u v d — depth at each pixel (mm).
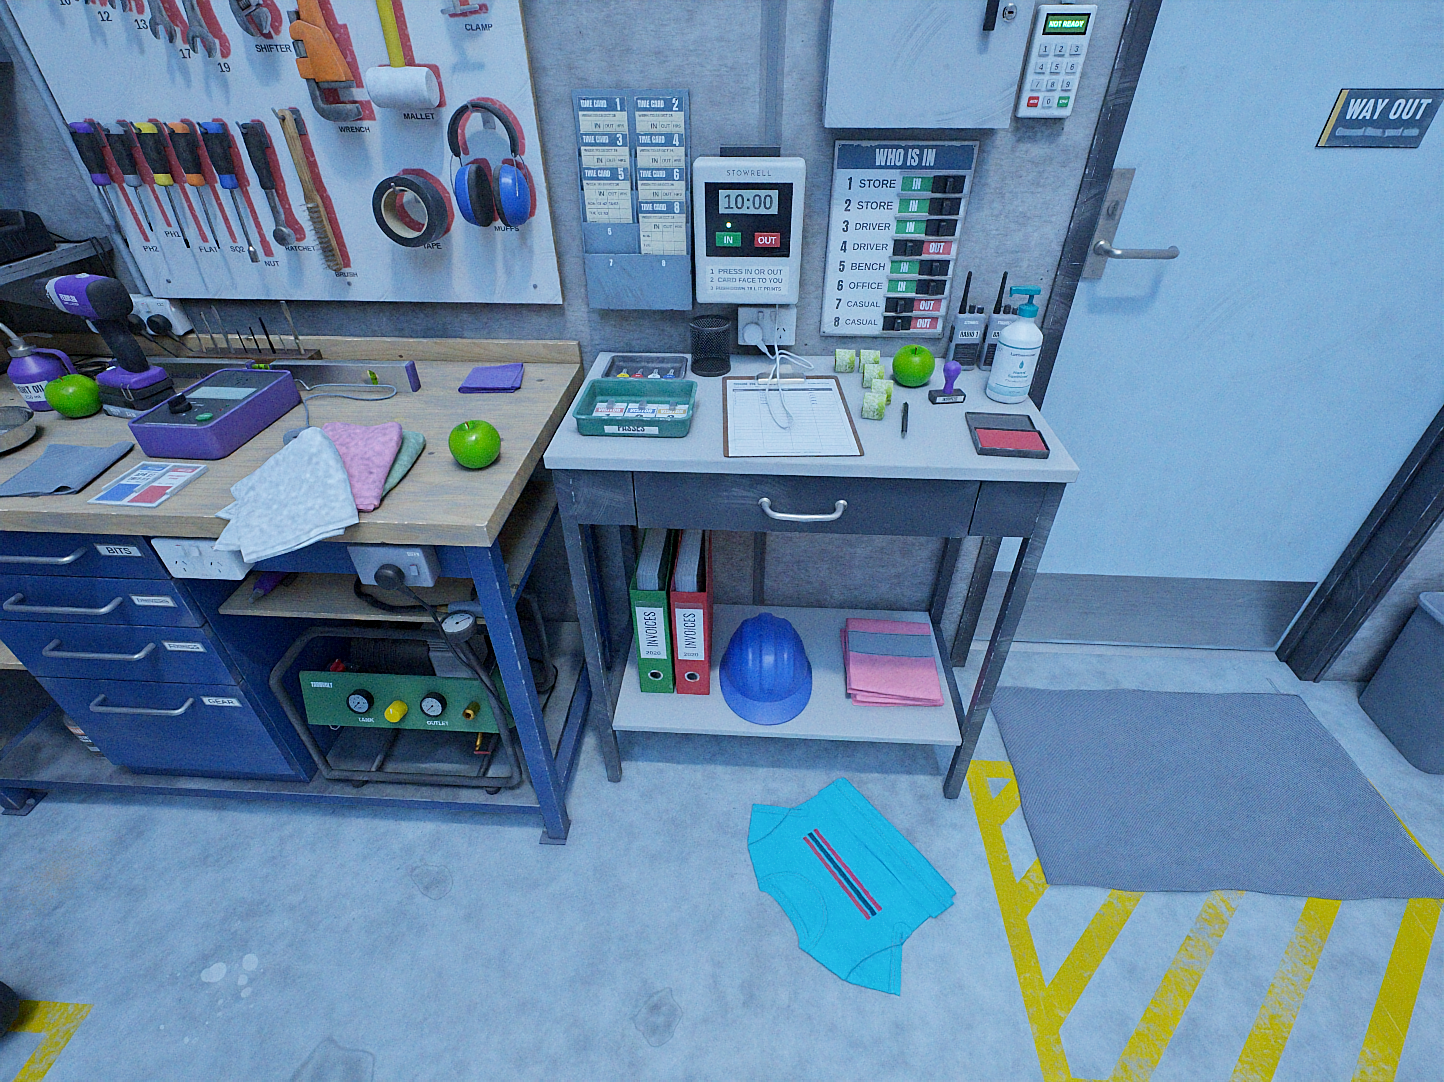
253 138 1191
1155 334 1471
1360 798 1612
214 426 1108
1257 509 1715
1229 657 1988
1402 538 1625
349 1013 1273
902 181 1228
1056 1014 1268
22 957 1352
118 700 1337
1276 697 1857
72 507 1020
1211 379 1523
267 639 1361
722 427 1177
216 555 1052
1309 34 1157
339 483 974
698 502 1154
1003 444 1097
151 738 1407
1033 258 1302
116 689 1316
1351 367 1489
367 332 1468
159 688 1307
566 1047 1230
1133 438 1619
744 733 1526
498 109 1145
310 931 1390
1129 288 1418
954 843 1536
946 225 1250
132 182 1238
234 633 1274
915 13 1035
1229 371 1510
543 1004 1284
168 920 1408
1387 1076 1191
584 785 1658
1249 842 1530
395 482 1057
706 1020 1262
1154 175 1294
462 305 1420
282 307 1354
